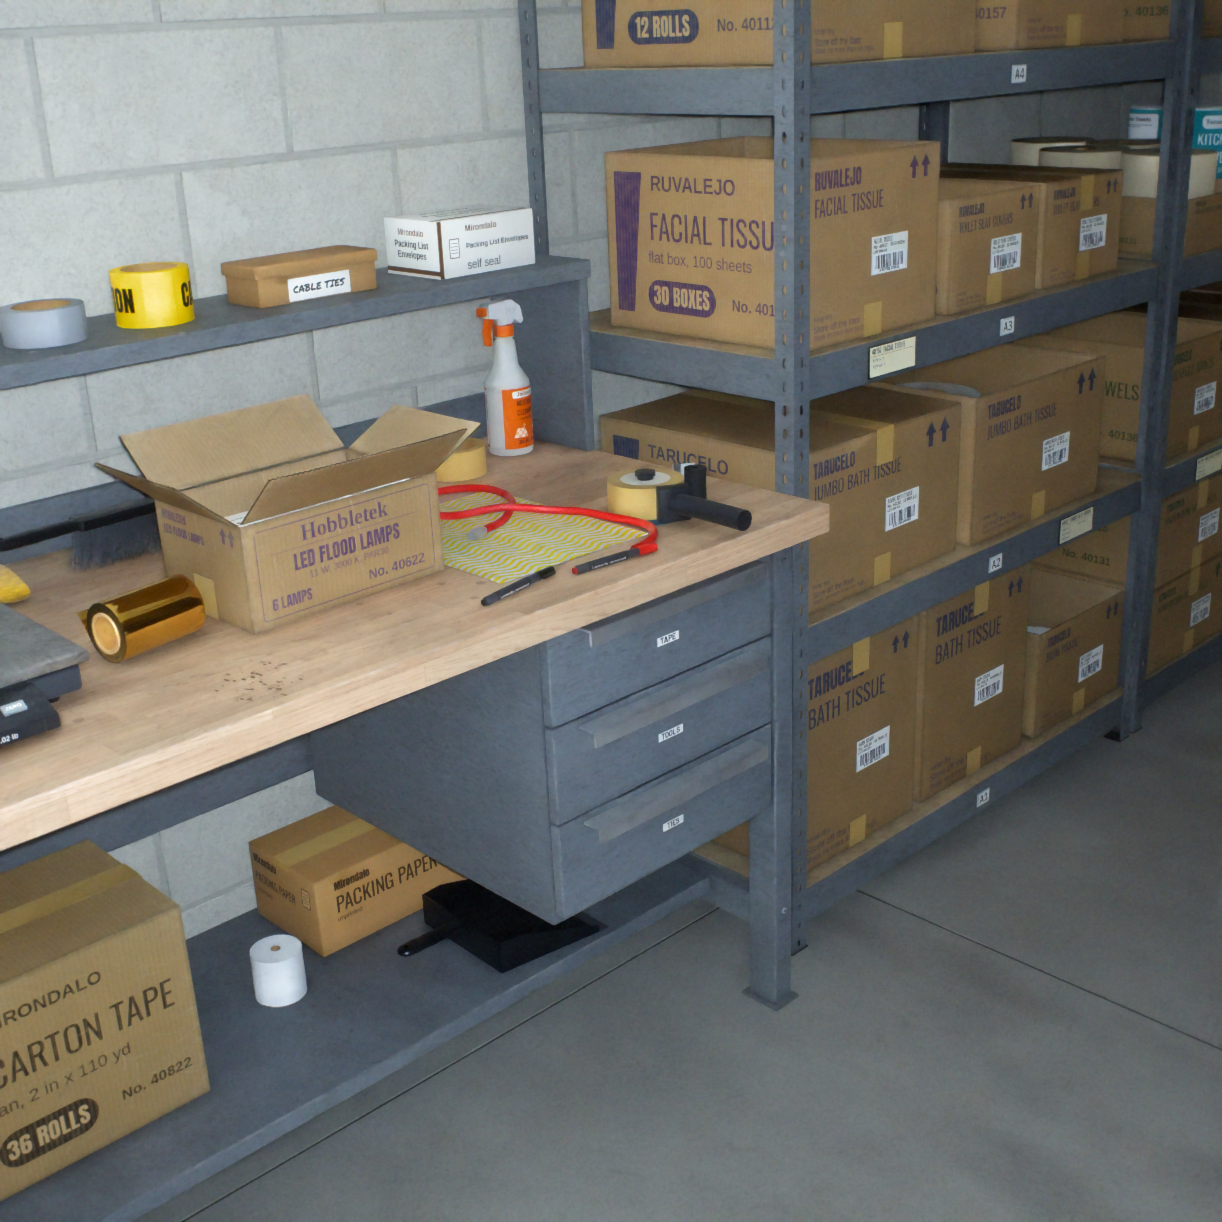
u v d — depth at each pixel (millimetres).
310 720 1761
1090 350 3465
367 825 2626
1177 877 2999
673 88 2442
